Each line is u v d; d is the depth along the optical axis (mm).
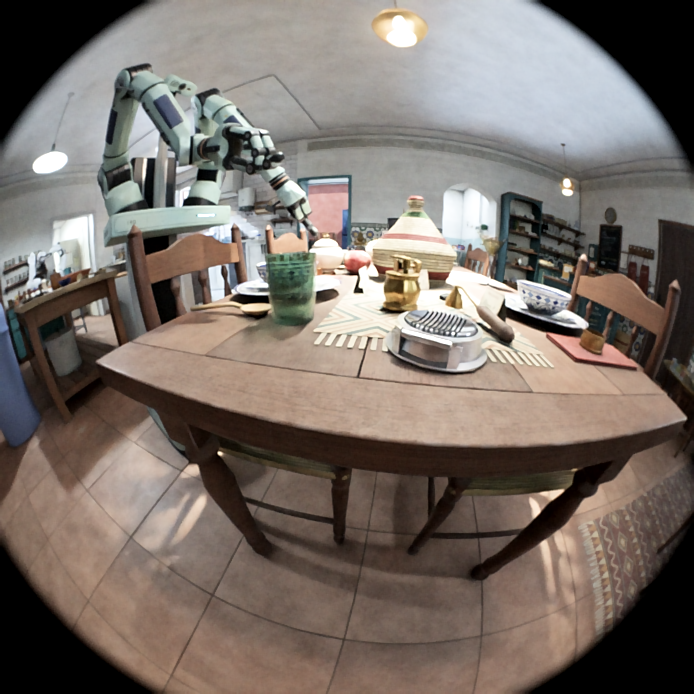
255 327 319
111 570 286
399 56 1118
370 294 503
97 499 523
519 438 129
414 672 168
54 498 373
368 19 617
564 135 1402
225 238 4091
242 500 434
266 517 695
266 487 818
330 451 155
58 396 782
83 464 642
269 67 1283
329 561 558
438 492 791
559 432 126
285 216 3968
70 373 1029
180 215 673
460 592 404
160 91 225
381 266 650
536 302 375
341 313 372
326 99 2106
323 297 479
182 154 362
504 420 148
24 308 487
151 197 730
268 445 168
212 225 837
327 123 2857
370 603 419
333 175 3671
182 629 223
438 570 496
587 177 2075
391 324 329
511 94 1185
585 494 208
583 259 442
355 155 3439
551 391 175
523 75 769
